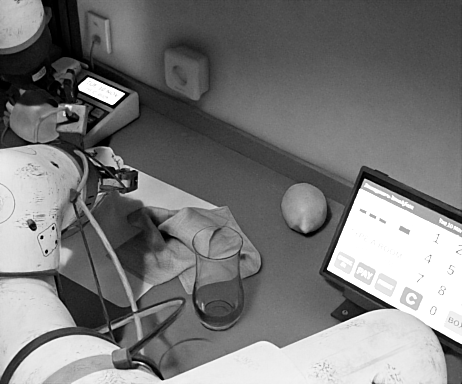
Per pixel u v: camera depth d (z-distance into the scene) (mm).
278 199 1540
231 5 1506
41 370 647
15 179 881
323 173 1525
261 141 1604
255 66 1535
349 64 1389
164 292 1356
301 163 1550
